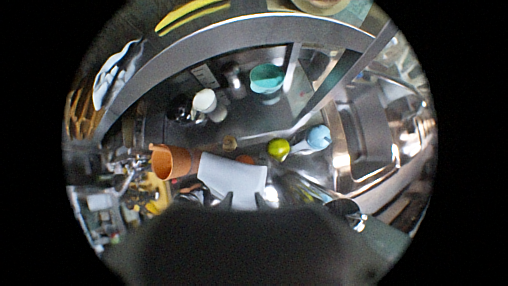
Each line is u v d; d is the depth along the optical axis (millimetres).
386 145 301
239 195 222
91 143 142
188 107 335
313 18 52
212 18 63
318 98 259
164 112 436
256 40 87
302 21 58
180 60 90
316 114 336
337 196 106
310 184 185
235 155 359
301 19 56
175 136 406
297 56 337
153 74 92
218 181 264
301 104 347
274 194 326
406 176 681
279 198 243
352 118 545
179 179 380
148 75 89
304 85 353
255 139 356
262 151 348
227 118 379
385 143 307
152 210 368
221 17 61
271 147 286
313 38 78
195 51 86
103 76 77
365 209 872
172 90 448
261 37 83
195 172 373
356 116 515
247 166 224
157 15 99
